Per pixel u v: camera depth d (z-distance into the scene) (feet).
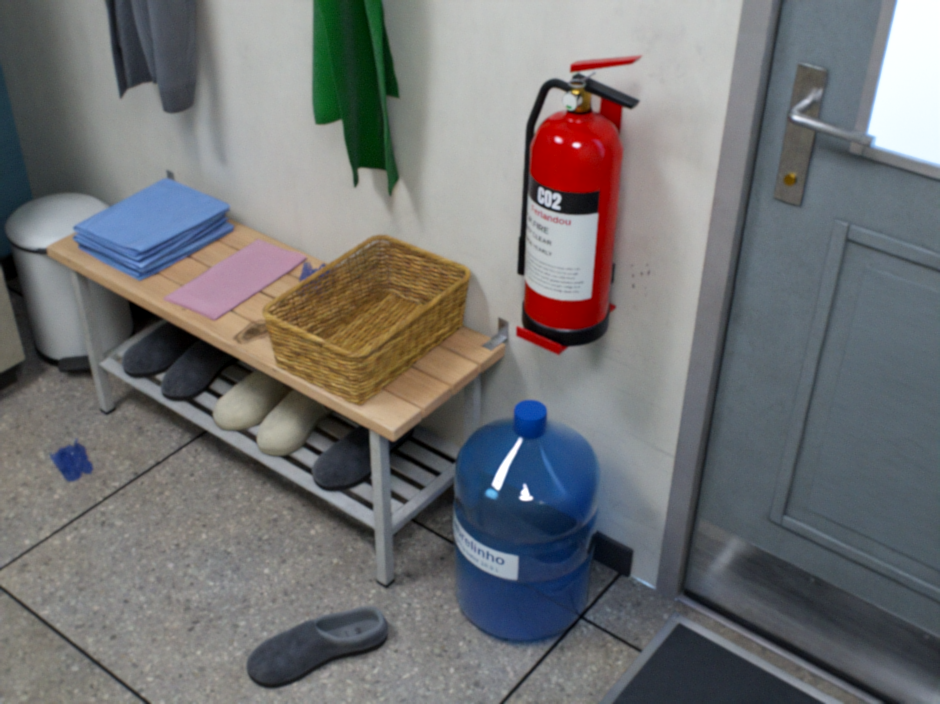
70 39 9.154
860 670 7.150
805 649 7.358
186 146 8.859
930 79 5.211
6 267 10.731
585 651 7.456
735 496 7.127
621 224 6.607
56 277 9.233
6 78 10.030
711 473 7.162
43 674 7.284
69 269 8.542
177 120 8.775
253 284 8.076
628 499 7.636
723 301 6.388
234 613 7.684
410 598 7.797
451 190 7.321
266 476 8.735
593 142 5.923
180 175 9.087
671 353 6.823
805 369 6.333
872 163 5.575
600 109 6.309
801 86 5.595
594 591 7.858
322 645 7.250
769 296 6.293
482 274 7.501
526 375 7.689
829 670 7.283
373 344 6.845
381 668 7.339
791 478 6.760
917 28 5.143
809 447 6.601
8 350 9.228
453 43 6.753
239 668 7.331
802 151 5.751
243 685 7.228
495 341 7.589
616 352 7.091
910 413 6.072
